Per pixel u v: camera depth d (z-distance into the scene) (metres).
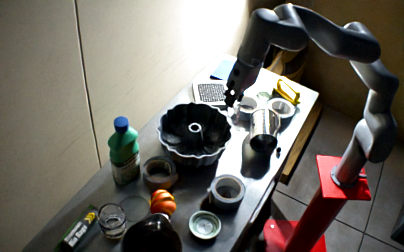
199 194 1.165
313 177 2.340
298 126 1.438
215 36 1.634
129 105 1.217
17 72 0.711
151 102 1.355
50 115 0.871
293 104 1.484
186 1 1.250
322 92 2.828
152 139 1.309
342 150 2.540
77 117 0.980
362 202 2.225
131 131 1.048
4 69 0.673
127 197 1.125
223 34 1.712
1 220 0.835
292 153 2.347
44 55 0.765
